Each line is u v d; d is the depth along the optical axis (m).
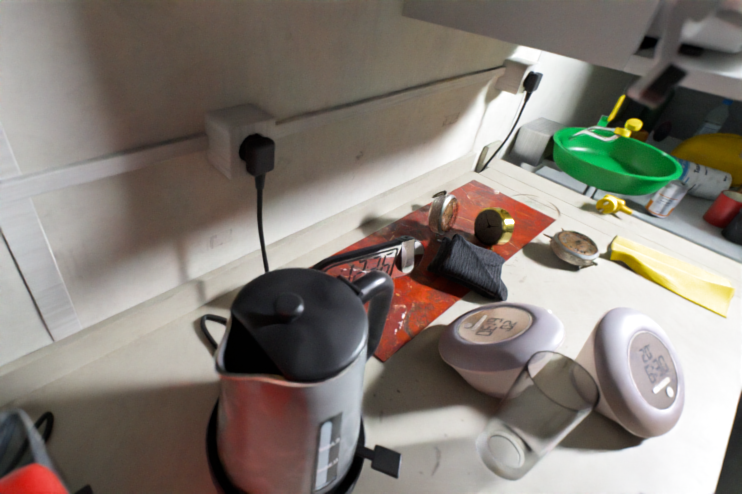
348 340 0.316
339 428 0.342
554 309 0.668
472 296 0.677
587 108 1.560
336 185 0.713
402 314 0.627
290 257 0.703
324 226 0.725
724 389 0.569
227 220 0.579
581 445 0.487
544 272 0.742
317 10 0.498
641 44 0.464
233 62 0.458
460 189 0.958
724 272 0.787
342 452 0.372
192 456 0.441
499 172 1.053
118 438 0.450
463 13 0.530
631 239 0.853
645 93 0.199
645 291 0.723
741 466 1.380
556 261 0.771
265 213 0.625
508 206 0.913
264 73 0.493
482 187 0.975
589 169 1.006
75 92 0.368
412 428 0.487
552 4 0.452
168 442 0.451
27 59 0.332
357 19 0.549
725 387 0.571
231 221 0.585
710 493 0.455
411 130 0.786
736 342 0.642
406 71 0.680
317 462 0.351
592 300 0.693
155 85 0.413
